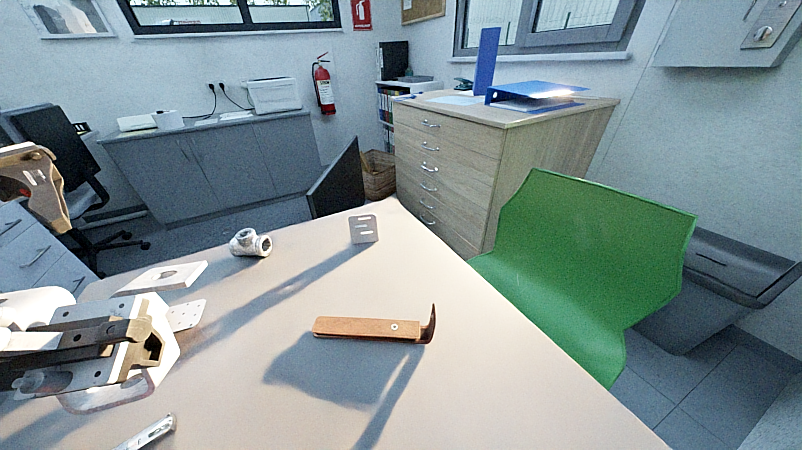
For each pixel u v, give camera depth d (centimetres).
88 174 151.5
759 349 99.6
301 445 27.1
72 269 138.0
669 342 101.2
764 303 75.4
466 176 121.4
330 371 33.4
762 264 77.6
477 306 40.3
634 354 103.5
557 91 103.8
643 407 88.6
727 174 93.9
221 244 185.0
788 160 81.8
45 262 125.2
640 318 56.2
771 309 94.1
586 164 132.2
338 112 267.2
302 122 206.2
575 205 64.3
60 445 28.4
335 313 40.9
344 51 241.4
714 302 84.9
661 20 97.0
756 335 99.4
